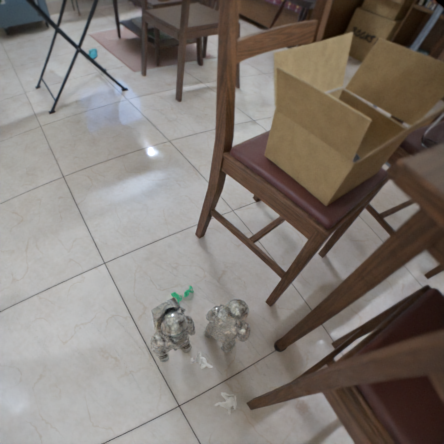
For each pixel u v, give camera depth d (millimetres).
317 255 1115
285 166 643
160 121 1534
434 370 224
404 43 2001
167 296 1027
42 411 842
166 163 1351
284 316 994
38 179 1312
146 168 1333
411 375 255
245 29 2425
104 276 1062
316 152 540
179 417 845
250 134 1490
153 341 740
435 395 417
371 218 1224
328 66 565
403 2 1754
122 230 1158
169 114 1573
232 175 756
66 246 1124
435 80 505
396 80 548
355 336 757
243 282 1054
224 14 448
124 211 1205
